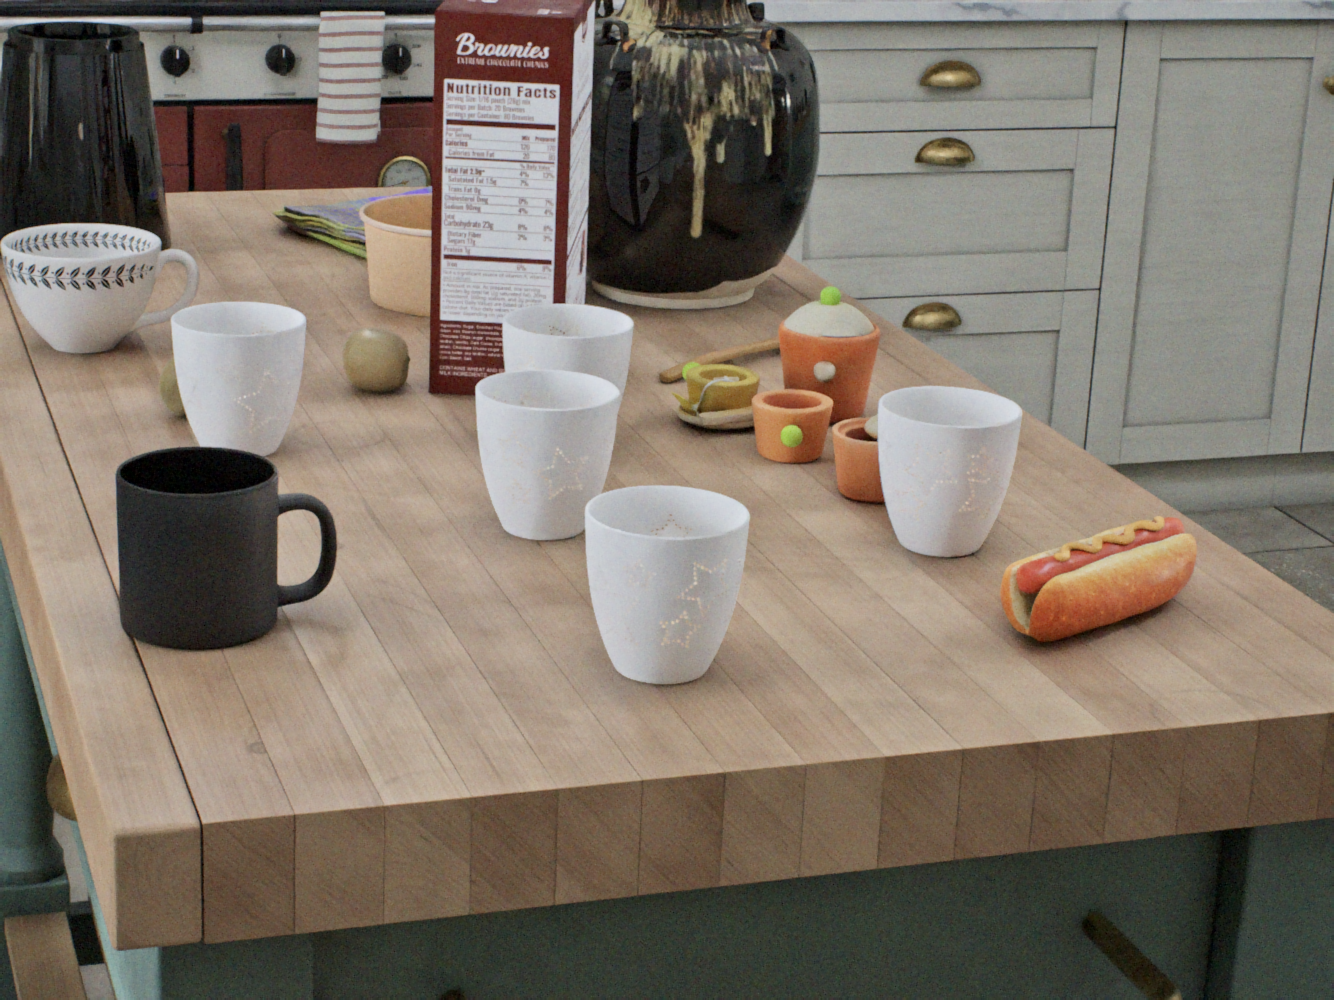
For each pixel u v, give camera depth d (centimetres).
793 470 183.4
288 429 187.3
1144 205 437.9
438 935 140.3
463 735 138.2
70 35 233.9
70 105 224.9
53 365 200.0
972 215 429.4
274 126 383.7
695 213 216.6
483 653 149.1
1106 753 142.5
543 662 148.2
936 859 141.1
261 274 229.3
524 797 132.2
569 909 142.3
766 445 184.7
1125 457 452.0
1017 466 186.4
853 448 175.7
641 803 134.4
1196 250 444.6
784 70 217.4
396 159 389.7
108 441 182.9
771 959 147.4
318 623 152.3
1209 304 448.6
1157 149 436.2
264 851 128.6
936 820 140.4
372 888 131.1
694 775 134.9
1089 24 424.4
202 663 145.9
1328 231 450.8
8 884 264.2
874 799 138.7
